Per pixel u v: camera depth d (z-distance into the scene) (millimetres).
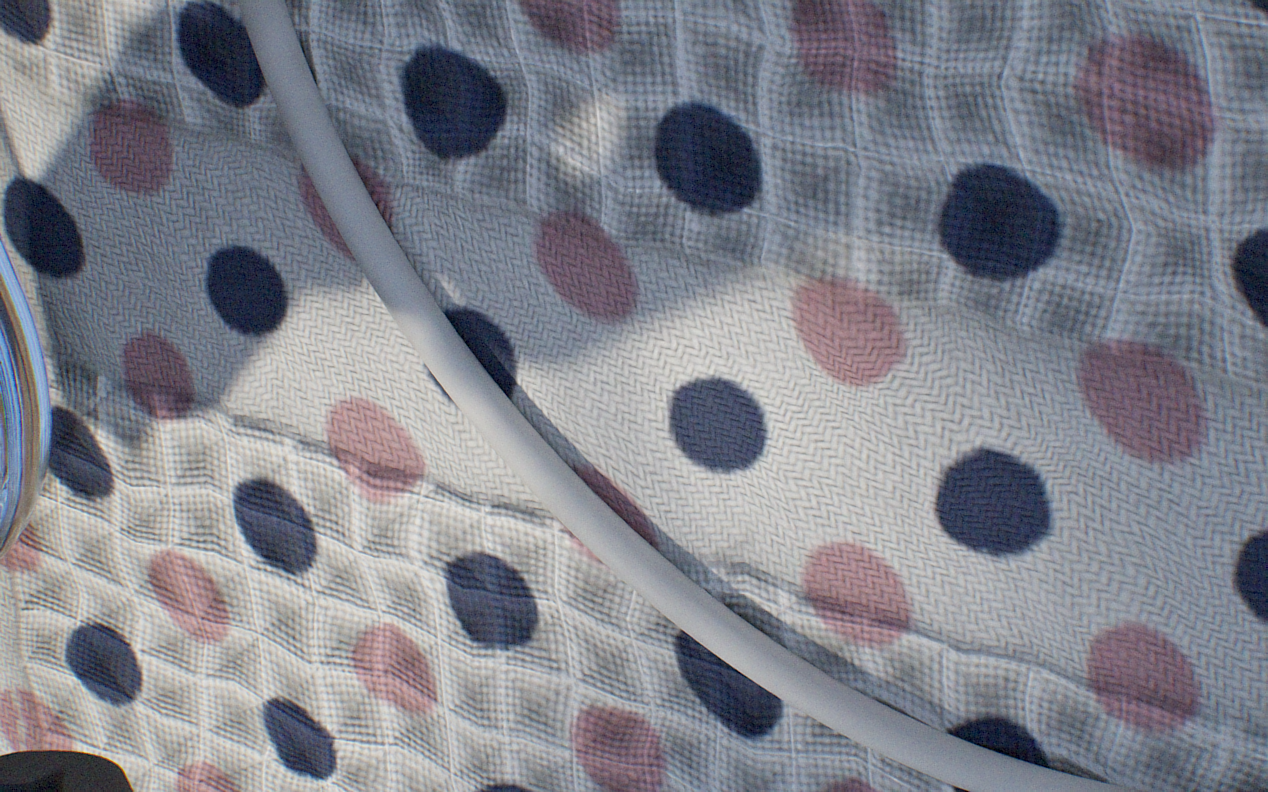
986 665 219
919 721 224
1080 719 216
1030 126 199
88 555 270
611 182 221
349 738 260
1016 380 208
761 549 226
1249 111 190
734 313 219
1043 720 218
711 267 219
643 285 223
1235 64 189
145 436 260
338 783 263
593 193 222
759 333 219
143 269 252
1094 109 196
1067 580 212
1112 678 213
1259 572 203
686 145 216
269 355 247
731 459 225
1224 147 192
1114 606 211
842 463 219
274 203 240
